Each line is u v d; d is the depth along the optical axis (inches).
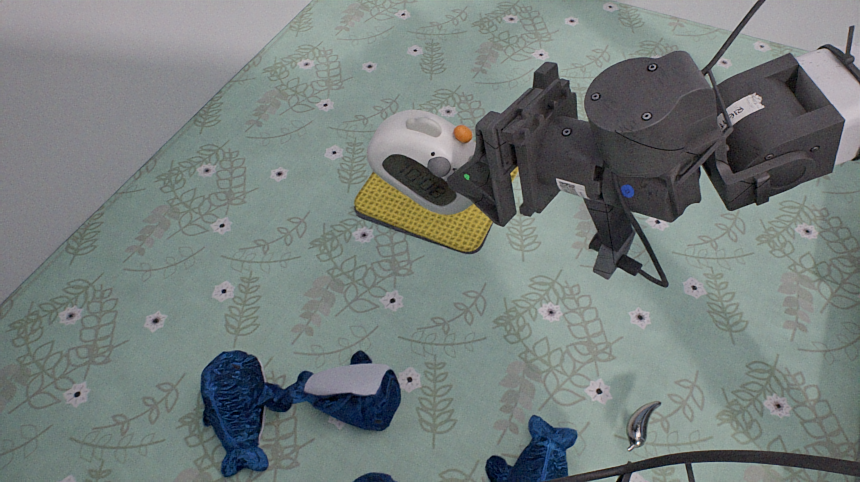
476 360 27.19
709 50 39.63
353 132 35.68
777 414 25.59
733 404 25.86
